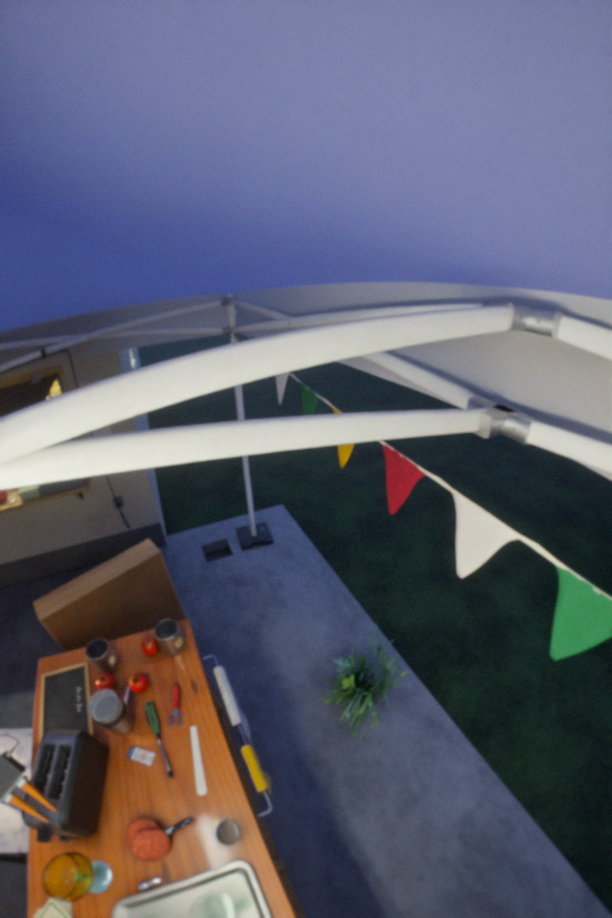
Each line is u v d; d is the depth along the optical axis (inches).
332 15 4.38
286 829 45.98
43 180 15.92
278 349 13.09
